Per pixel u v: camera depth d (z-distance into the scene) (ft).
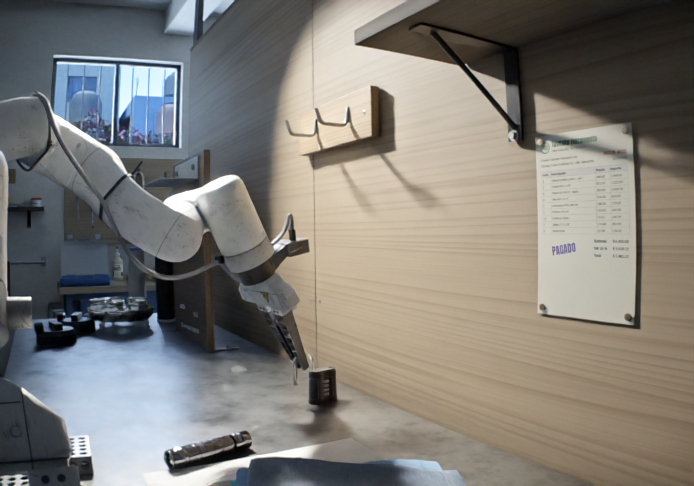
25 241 10.414
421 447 2.394
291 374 3.758
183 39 12.042
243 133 5.052
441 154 2.692
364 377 3.342
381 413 2.900
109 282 10.059
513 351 2.301
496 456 2.235
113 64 11.445
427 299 2.812
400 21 1.955
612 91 1.834
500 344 2.369
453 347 2.641
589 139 1.933
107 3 11.023
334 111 3.452
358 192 3.361
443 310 2.705
